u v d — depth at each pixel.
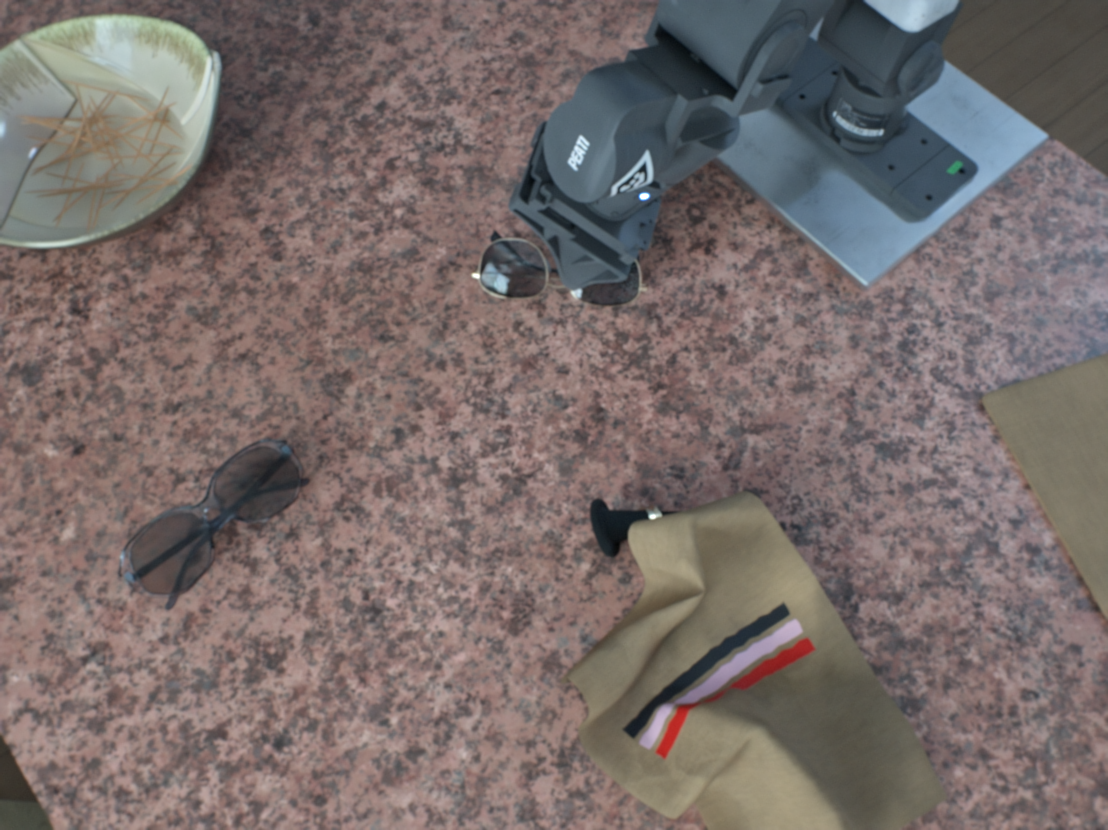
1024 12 1.857
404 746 0.617
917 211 0.751
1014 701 0.616
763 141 0.792
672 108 0.525
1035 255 0.753
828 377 0.715
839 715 0.612
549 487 0.686
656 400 0.712
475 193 0.795
